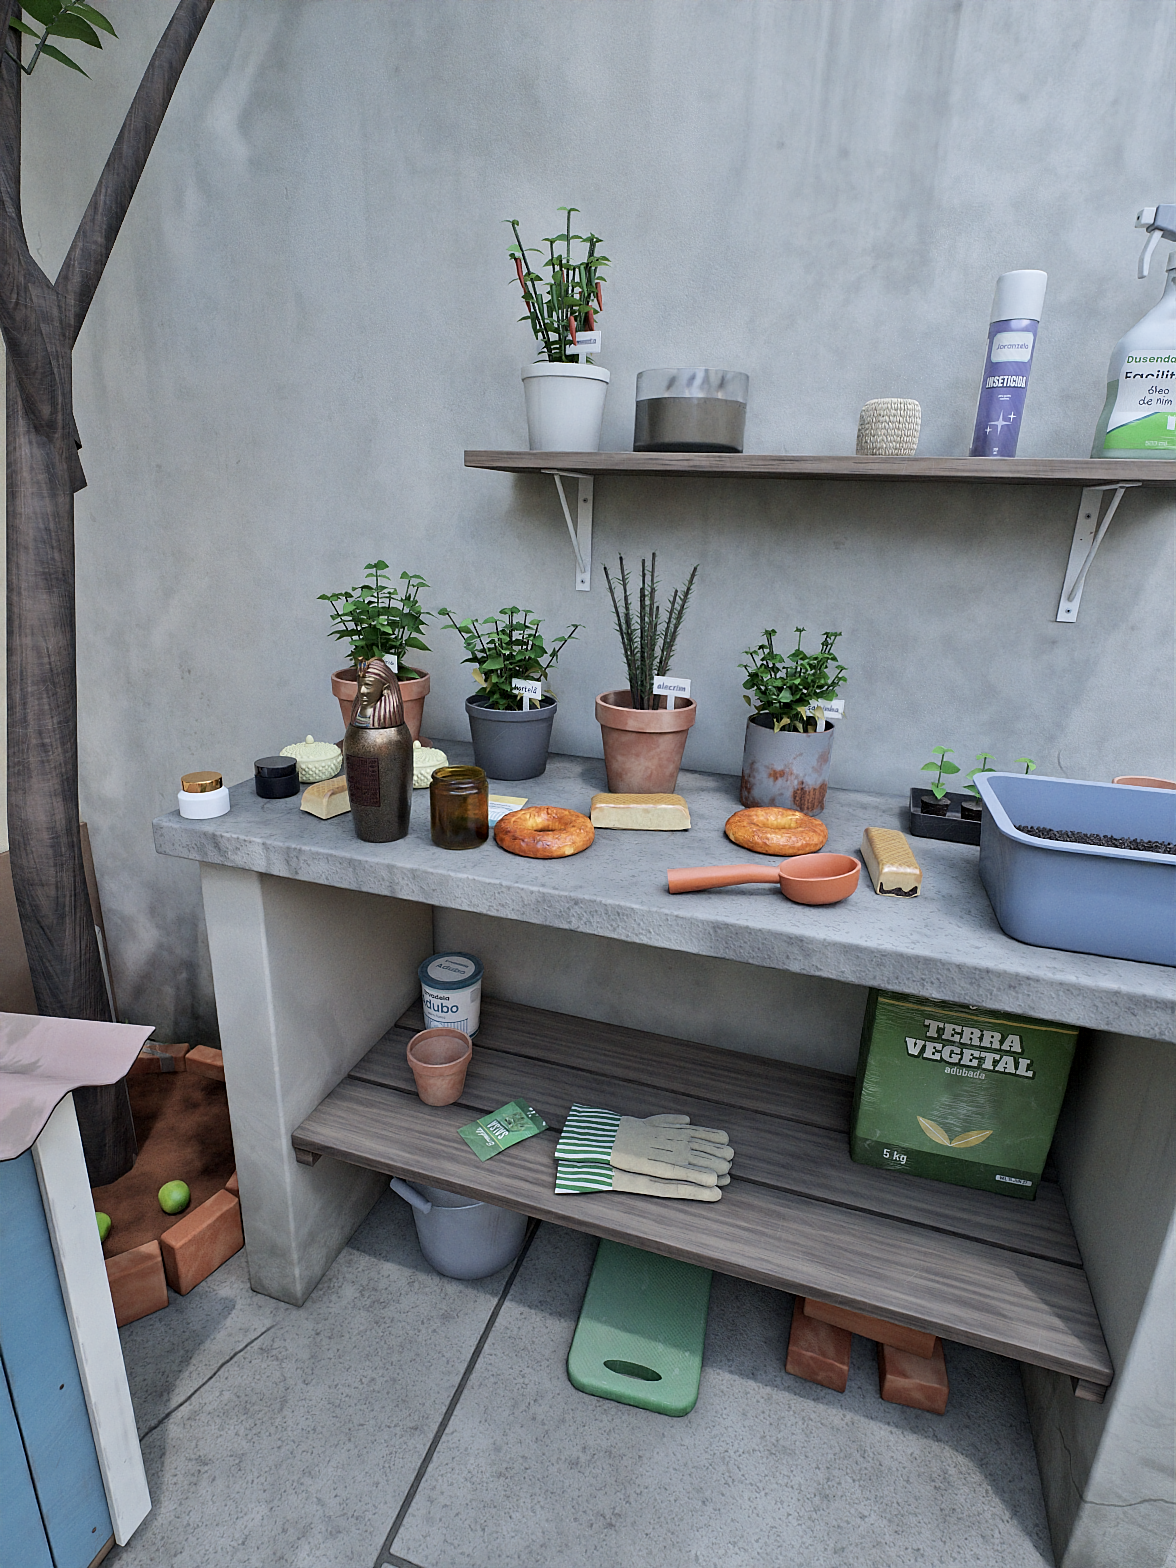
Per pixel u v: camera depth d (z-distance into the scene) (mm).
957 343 1096
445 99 1203
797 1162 1228
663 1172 1163
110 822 1830
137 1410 1185
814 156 1086
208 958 1857
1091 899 796
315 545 1476
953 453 1134
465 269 1262
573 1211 1129
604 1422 1191
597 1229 1115
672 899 908
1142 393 947
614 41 1118
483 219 1234
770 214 1120
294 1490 1096
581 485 1297
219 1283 1380
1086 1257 1072
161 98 1054
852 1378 1264
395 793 1009
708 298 1172
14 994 1734
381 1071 1393
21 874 1144
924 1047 1142
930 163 1051
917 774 1270
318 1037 1291
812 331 1144
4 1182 789
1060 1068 1099
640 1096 1355
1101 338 1048
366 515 1429
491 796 1199
